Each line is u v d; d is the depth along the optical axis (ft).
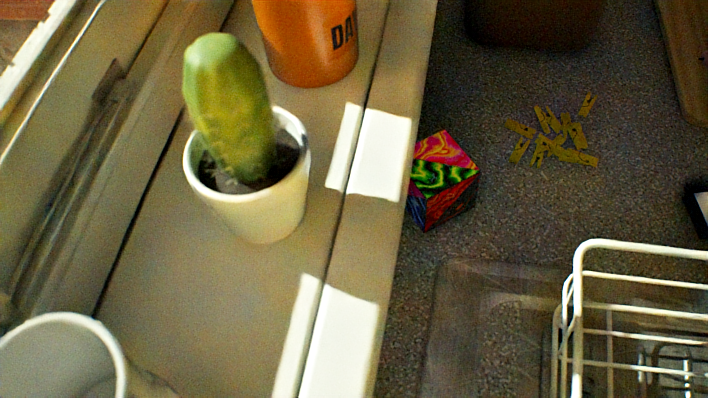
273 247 1.364
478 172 1.860
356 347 1.219
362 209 1.405
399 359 1.755
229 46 0.994
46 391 0.995
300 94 1.627
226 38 1.006
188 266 1.351
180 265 1.354
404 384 1.712
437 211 1.914
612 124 2.196
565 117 2.208
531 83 2.338
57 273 1.148
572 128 2.155
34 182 1.151
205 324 1.269
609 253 1.897
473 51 2.459
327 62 1.554
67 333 0.931
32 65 1.161
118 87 1.360
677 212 1.962
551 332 1.778
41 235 1.150
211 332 1.257
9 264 1.101
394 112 1.567
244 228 1.281
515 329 1.779
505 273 1.875
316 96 1.618
